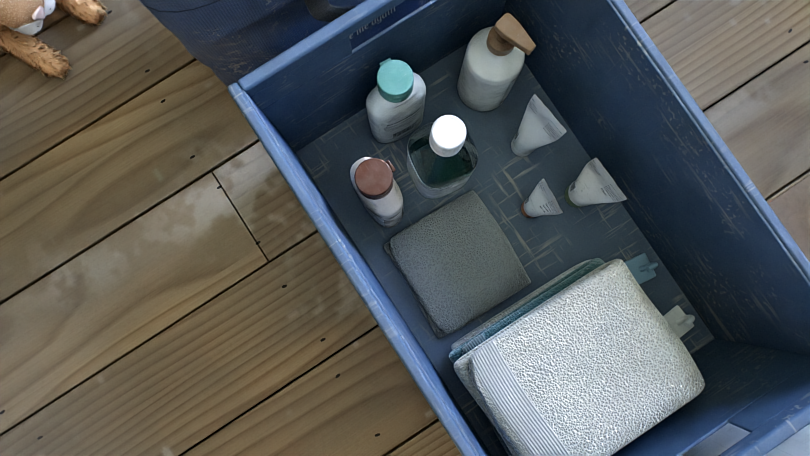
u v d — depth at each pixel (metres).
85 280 0.827
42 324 0.821
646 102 0.623
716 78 0.855
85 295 0.825
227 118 0.847
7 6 0.751
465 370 0.673
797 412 0.546
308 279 0.827
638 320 0.644
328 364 0.818
